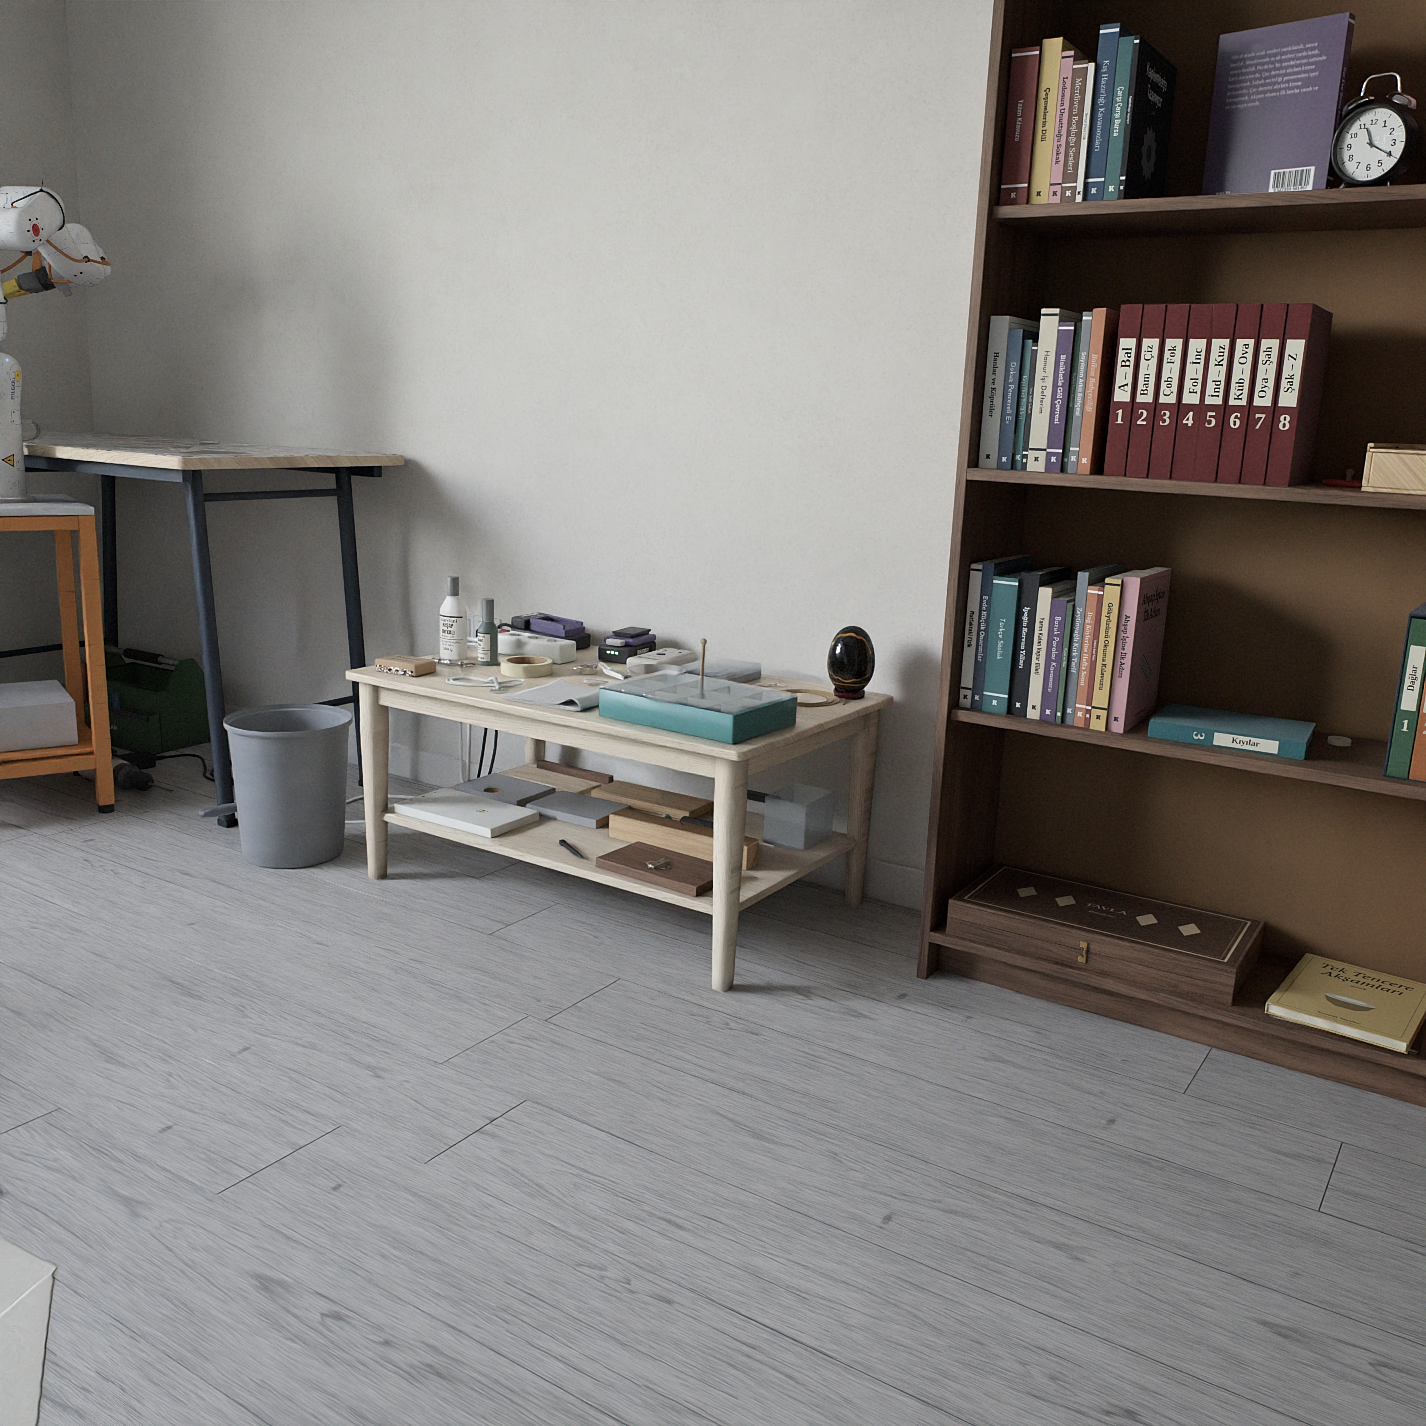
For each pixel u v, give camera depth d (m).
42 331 3.586
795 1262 1.464
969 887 2.232
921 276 2.311
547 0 2.648
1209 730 1.929
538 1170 1.619
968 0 2.185
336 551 3.275
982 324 1.979
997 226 1.969
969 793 2.247
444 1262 1.440
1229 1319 1.399
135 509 3.709
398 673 2.455
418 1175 1.599
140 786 3.008
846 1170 1.645
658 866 2.237
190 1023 1.958
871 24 2.284
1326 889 2.093
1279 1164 1.698
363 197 3.020
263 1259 1.433
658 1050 1.932
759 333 2.509
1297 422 1.788
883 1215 1.556
